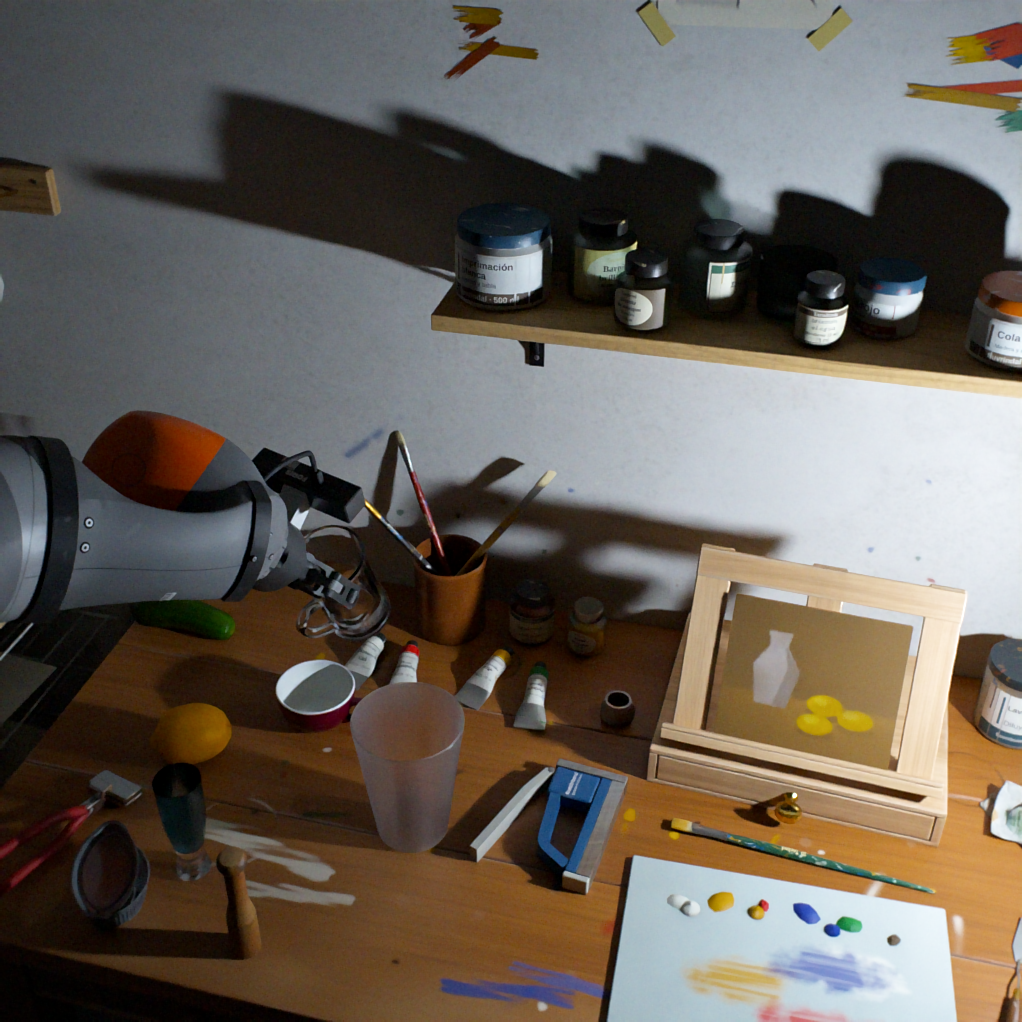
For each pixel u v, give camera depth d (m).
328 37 1.404
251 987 1.247
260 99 1.465
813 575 1.405
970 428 1.460
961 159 1.301
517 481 1.666
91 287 1.673
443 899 1.338
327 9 1.387
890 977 1.251
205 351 1.682
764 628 1.423
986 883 1.358
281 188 1.521
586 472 1.630
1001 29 1.225
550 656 1.676
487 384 1.596
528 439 1.626
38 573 0.852
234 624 1.699
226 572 0.981
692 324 1.360
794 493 1.567
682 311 1.388
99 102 1.521
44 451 0.880
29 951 1.287
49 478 0.865
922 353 1.301
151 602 1.700
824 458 1.530
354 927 1.308
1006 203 1.313
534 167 1.424
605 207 1.428
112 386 1.756
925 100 1.279
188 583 0.958
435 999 1.236
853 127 1.311
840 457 1.524
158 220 1.590
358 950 1.284
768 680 1.425
